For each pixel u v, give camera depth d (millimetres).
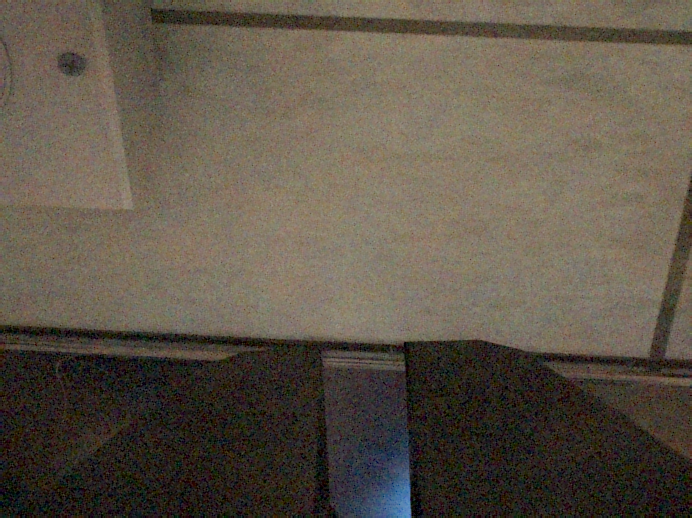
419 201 329
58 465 408
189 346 370
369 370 368
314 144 319
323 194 330
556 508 150
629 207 327
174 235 343
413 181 325
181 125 317
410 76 303
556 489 155
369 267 347
